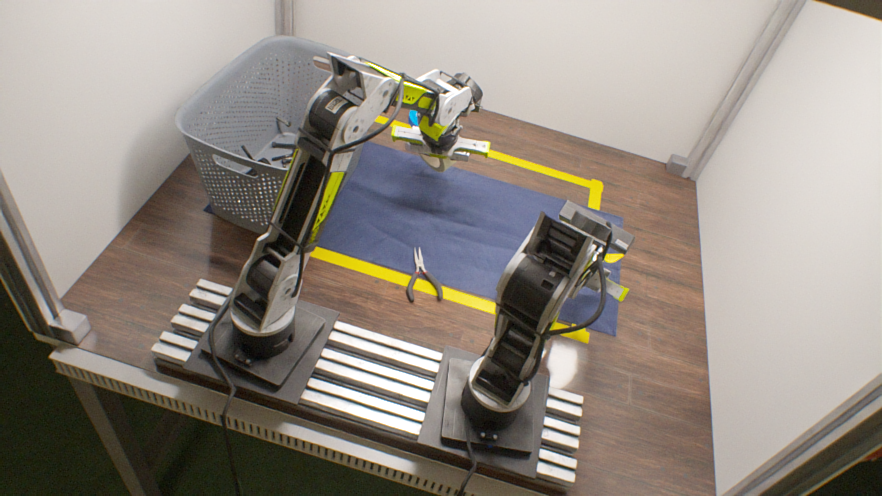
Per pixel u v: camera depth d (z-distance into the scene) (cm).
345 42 158.8
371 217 128.9
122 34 98.6
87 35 90.7
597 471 100.0
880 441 68.0
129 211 116.0
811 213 97.8
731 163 138.1
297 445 97.5
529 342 88.8
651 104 151.1
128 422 128.8
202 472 170.5
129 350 99.3
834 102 100.6
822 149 100.1
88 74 93.6
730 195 133.2
